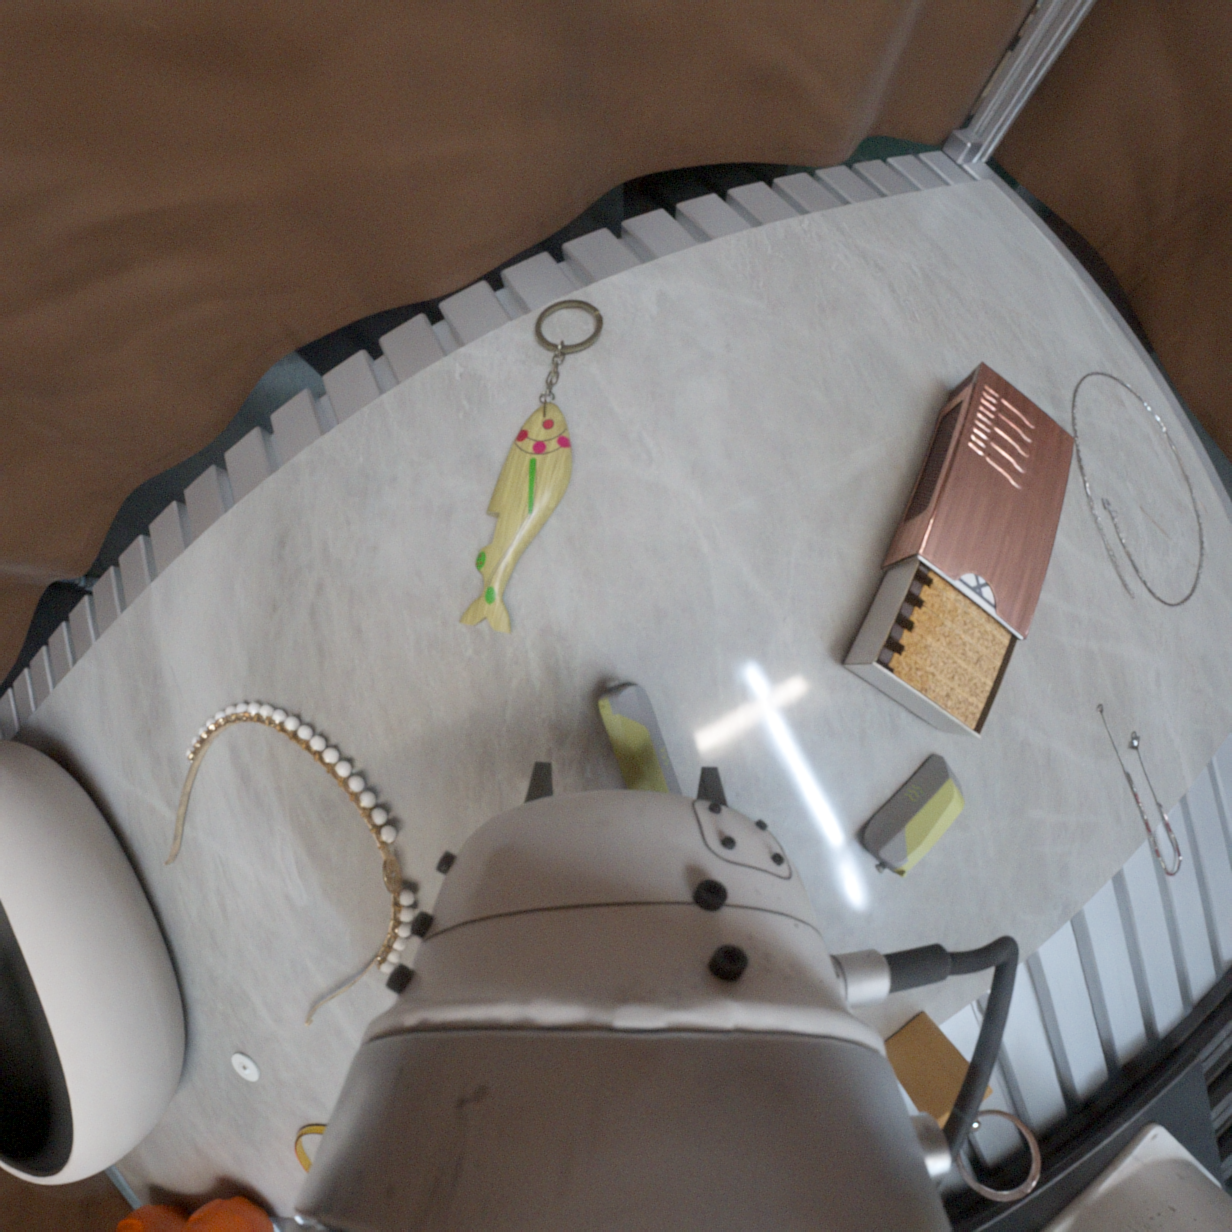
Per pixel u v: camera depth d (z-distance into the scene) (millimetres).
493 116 121
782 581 174
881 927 157
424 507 185
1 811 120
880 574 172
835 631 171
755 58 135
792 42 125
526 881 67
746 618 173
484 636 178
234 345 173
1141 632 159
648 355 186
